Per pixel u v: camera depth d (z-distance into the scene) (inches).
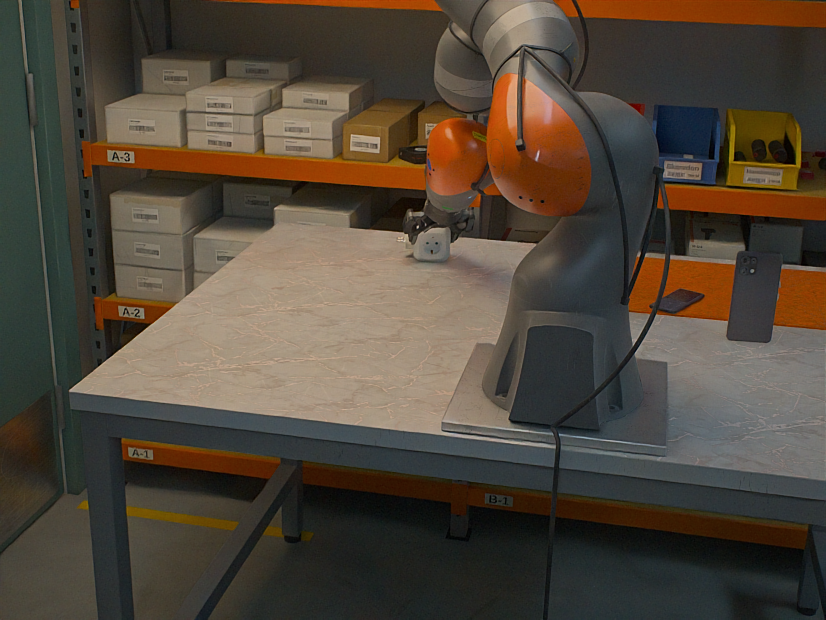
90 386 66.30
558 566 107.07
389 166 100.21
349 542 110.19
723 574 106.46
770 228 104.28
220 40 120.38
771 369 71.29
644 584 104.56
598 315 61.15
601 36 111.69
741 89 110.46
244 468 114.08
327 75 119.09
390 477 110.75
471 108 74.77
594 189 58.71
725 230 101.87
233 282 84.91
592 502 107.02
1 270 101.90
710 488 59.45
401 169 100.02
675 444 60.95
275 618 98.24
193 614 84.10
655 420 62.34
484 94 73.90
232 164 103.38
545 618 62.49
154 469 123.28
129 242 109.81
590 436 60.26
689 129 105.62
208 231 110.09
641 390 64.58
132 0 121.04
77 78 103.99
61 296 110.03
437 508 116.80
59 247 108.73
